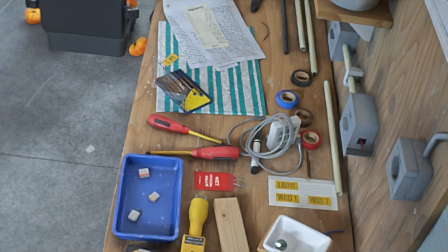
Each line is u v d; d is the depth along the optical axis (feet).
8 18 9.669
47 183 7.400
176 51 5.050
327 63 5.203
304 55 5.243
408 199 2.881
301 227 3.759
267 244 3.633
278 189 4.145
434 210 2.698
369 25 3.625
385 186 3.439
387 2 3.758
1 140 7.796
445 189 2.589
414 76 3.150
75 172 7.581
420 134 2.977
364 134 3.735
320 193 4.161
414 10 3.234
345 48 4.423
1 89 8.472
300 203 4.079
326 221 4.000
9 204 7.096
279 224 3.766
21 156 7.661
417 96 3.076
